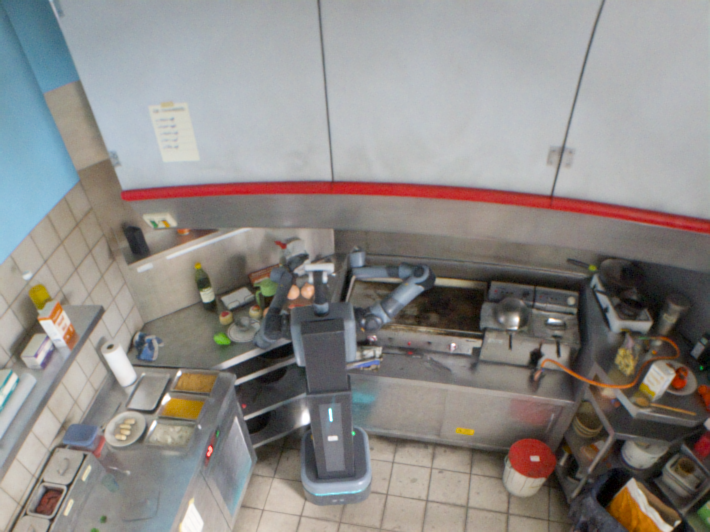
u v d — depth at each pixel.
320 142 1.461
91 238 2.201
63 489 2.147
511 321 2.510
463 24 1.060
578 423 2.637
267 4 1.117
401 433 3.223
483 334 2.666
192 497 2.343
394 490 3.099
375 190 1.543
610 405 2.340
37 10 1.443
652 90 1.061
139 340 2.716
